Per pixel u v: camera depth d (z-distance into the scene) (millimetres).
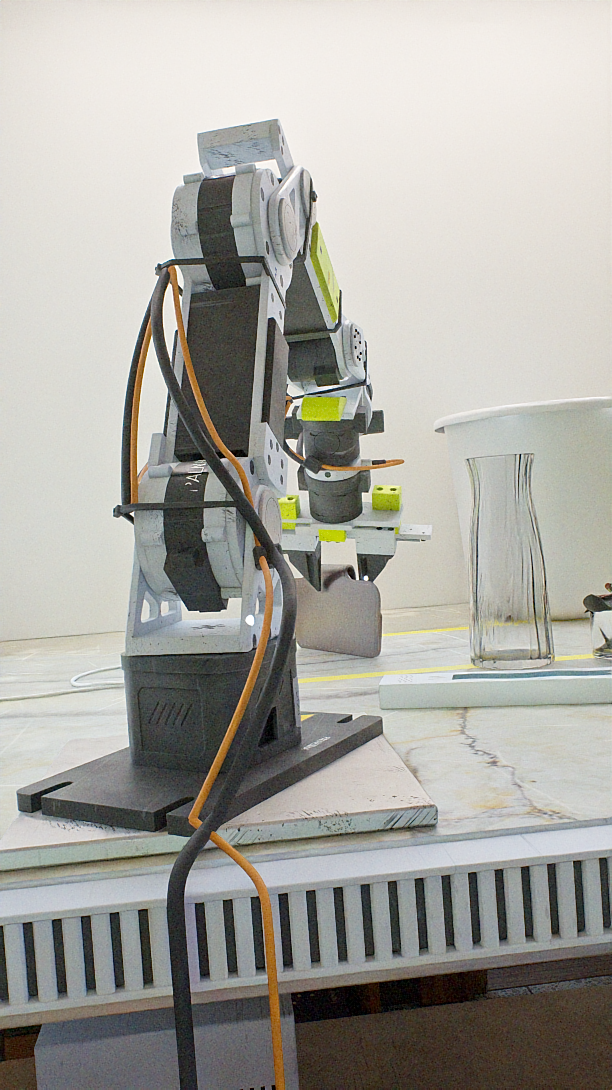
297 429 916
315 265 744
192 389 594
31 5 1341
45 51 1345
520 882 415
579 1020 1326
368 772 517
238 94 1375
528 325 1431
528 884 419
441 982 1814
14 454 1359
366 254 1402
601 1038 1279
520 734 618
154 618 553
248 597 511
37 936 394
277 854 435
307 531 967
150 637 518
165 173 1368
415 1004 1824
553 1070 1216
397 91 1399
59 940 398
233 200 604
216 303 617
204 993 443
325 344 840
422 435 1419
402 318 1411
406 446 1418
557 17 1420
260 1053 827
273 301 618
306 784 502
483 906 414
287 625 436
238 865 430
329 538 953
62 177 1353
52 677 999
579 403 1097
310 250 738
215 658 497
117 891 409
